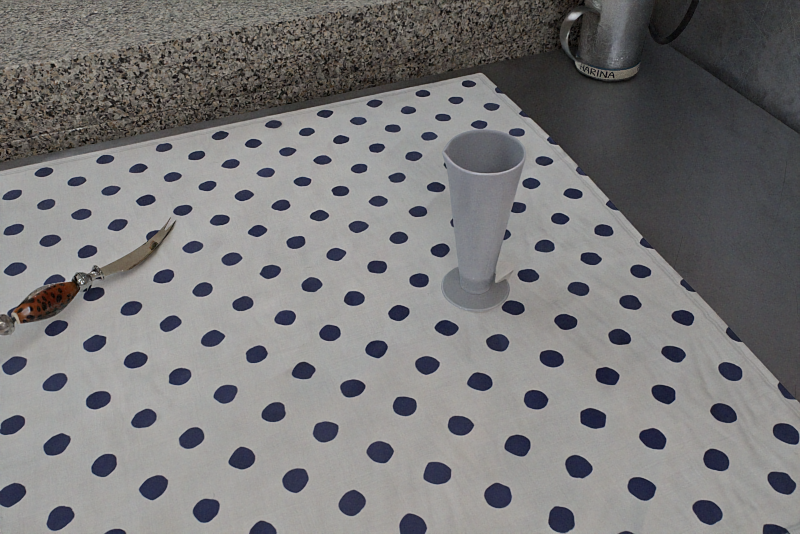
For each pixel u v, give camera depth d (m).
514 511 0.417
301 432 0.459
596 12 0.741
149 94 0.741
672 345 0.507
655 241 0.590
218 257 0.585
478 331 0.520
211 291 0.556
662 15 0.862
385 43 0.800
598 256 0.577
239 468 0.441
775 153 0.679
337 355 0.506
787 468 0.434
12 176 0.674
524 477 0.433
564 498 0.422
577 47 0.847
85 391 0.487
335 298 0.547
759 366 0.492
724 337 0.511
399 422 0.464
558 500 0.421
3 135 0.714
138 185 0.660
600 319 0.526
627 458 0.441
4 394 0.486
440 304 0.541
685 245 0.586
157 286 0.561
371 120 0.735
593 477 0.432
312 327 0.526
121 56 0.706
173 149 0.703
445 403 0.474
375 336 0.518
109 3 0.968
